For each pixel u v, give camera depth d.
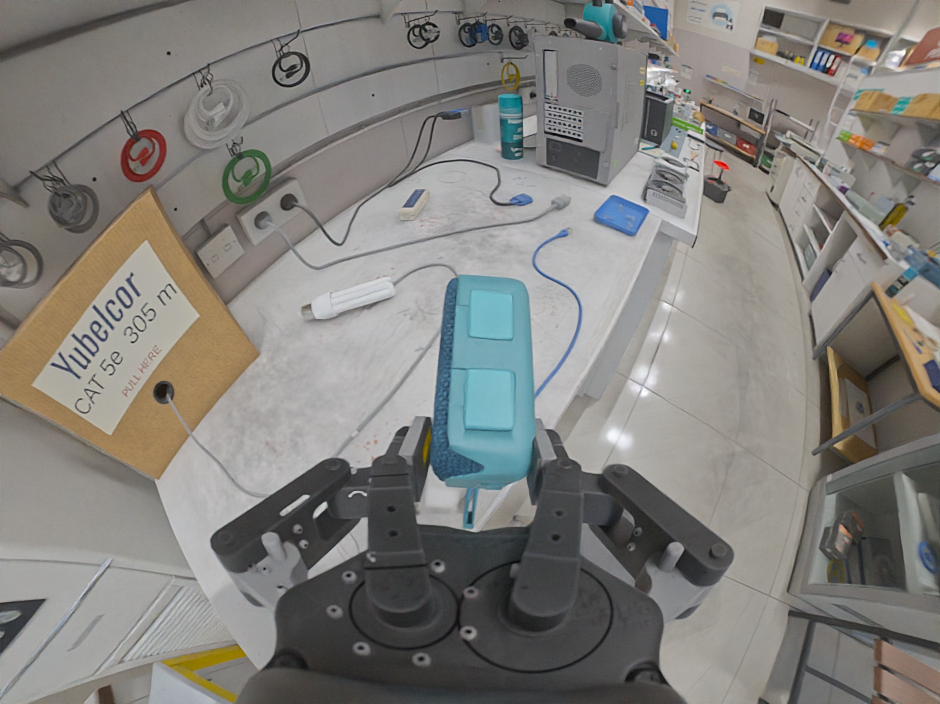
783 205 2.106
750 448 1.013
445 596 0.051
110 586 0.163
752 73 2.192
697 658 0.505
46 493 0.128
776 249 1.850
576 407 1.294
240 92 0.299
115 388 0.240
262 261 0.608
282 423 0.398
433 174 0.786
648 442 1.154
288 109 0.442
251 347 0.455
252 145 0.431
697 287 1.627
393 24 0.458
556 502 0.074
